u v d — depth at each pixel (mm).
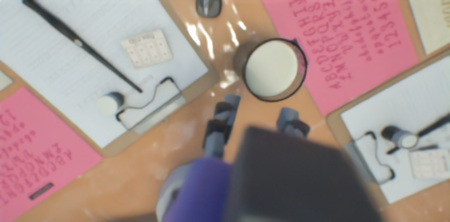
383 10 332
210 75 344
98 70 330
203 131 379
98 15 306
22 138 362
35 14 303
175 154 390
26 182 387
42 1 299
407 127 392
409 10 336
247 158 52
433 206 458
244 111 371
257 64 246
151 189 411
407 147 362
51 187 394
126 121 358
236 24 325
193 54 329
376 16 334
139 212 425
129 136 370
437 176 413
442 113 386
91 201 410
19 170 379
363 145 399
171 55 325
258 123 380
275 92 258
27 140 363
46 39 313
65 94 338
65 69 327
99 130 360
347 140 397
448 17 341
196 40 329
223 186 70
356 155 407
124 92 342
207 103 362
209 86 350
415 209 458
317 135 394
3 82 332
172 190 357
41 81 331
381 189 432
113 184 402
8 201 397
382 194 439
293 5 321
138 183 405
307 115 380
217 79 347
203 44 331
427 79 365
